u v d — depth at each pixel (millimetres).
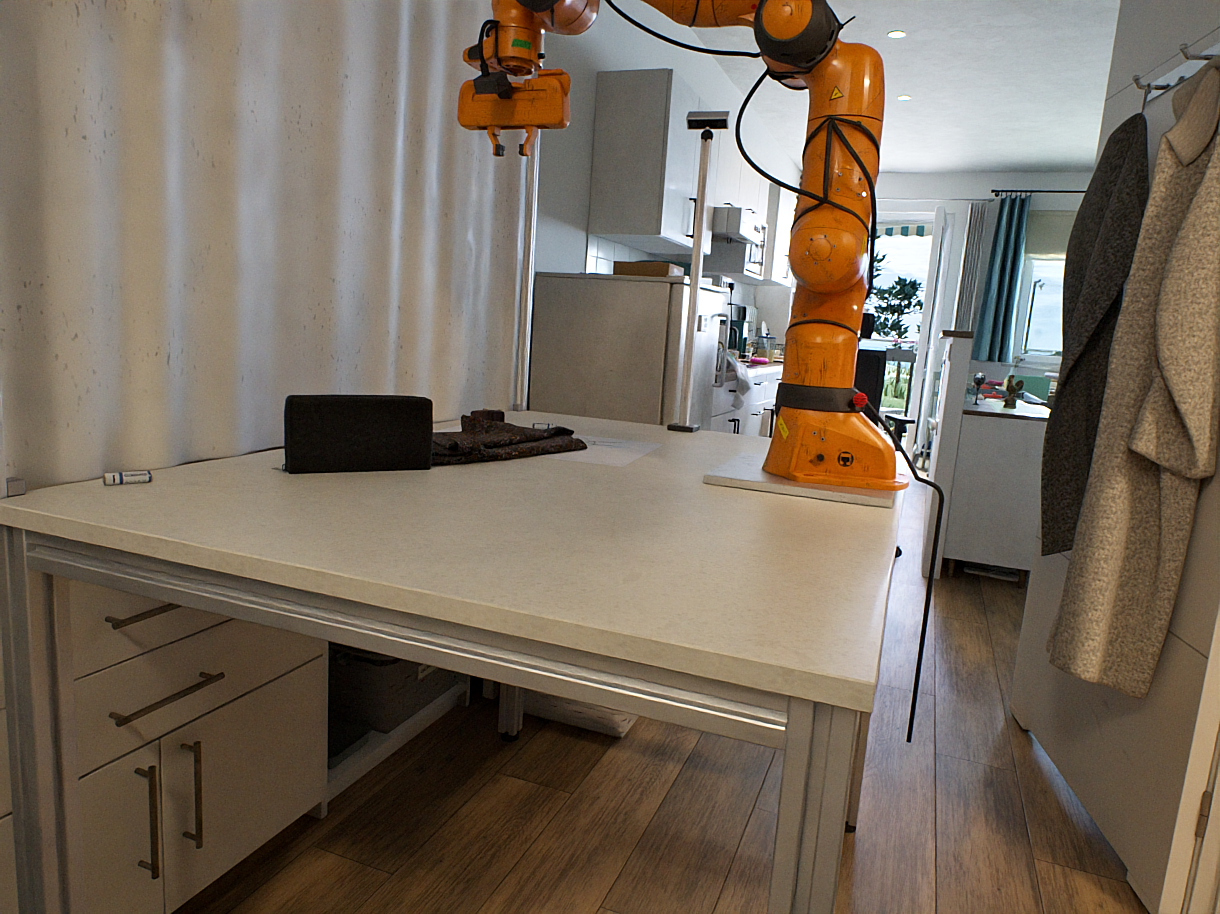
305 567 714
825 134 1168
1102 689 1874
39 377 922
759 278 4925
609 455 1415
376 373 1490
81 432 968
